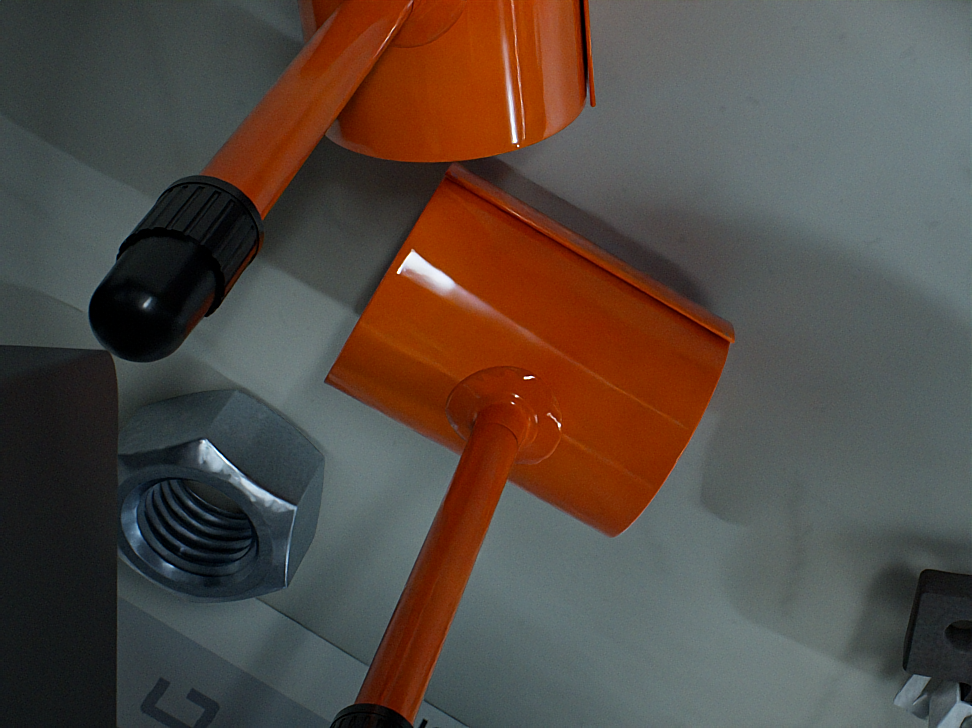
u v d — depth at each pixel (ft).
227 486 0.730
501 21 0.555
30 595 0.282
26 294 0.756
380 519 0.804
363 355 0.620
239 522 0.797
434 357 0.619
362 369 0.625
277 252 0.728
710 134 0.673
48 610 0.295
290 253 0.727
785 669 0.827
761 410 0.744
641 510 0.645
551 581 0.813
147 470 0.731
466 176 0.646
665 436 0.635
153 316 0.349
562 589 0.815
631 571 0.804
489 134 0.573
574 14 0.588
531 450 0.635
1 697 0.269
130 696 0.786
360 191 0.706
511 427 0.614
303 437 0.773
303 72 0.450
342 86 0.459
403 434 0.774
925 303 0.704
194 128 0.699
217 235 0.373
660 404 0.635
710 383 0.646
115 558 0.349
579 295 0.637
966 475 0.750
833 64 0.650
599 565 0.804
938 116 0.657
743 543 0.787
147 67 0.686
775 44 0.649
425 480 0.788
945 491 0.756
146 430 0.748
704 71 0.658
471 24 0.550
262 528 0.741
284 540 0.748
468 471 0.585
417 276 0.614
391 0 0.508
